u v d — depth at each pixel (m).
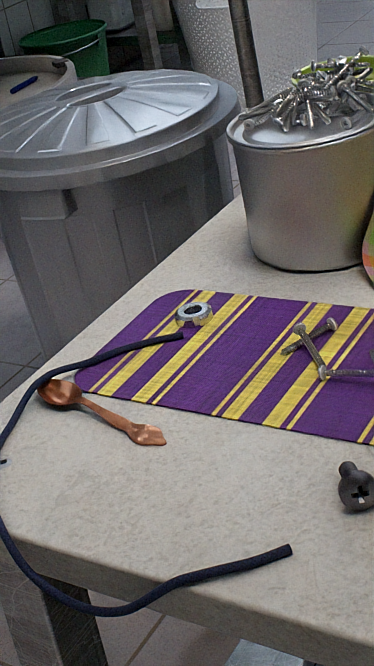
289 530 0.527
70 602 0.544
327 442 0.587
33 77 2.953
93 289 1.589
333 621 0.467
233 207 0.927
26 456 0.636
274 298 0.753
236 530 0.535
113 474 0.601
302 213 0.760
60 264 1.585
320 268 0.774
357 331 0.687
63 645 0.656
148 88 1.640
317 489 0.551
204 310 0.741
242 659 0.907
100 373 0.706
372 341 0.672
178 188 1.552
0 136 1.608
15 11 3.556
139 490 0.582
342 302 0.730
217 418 0.631
